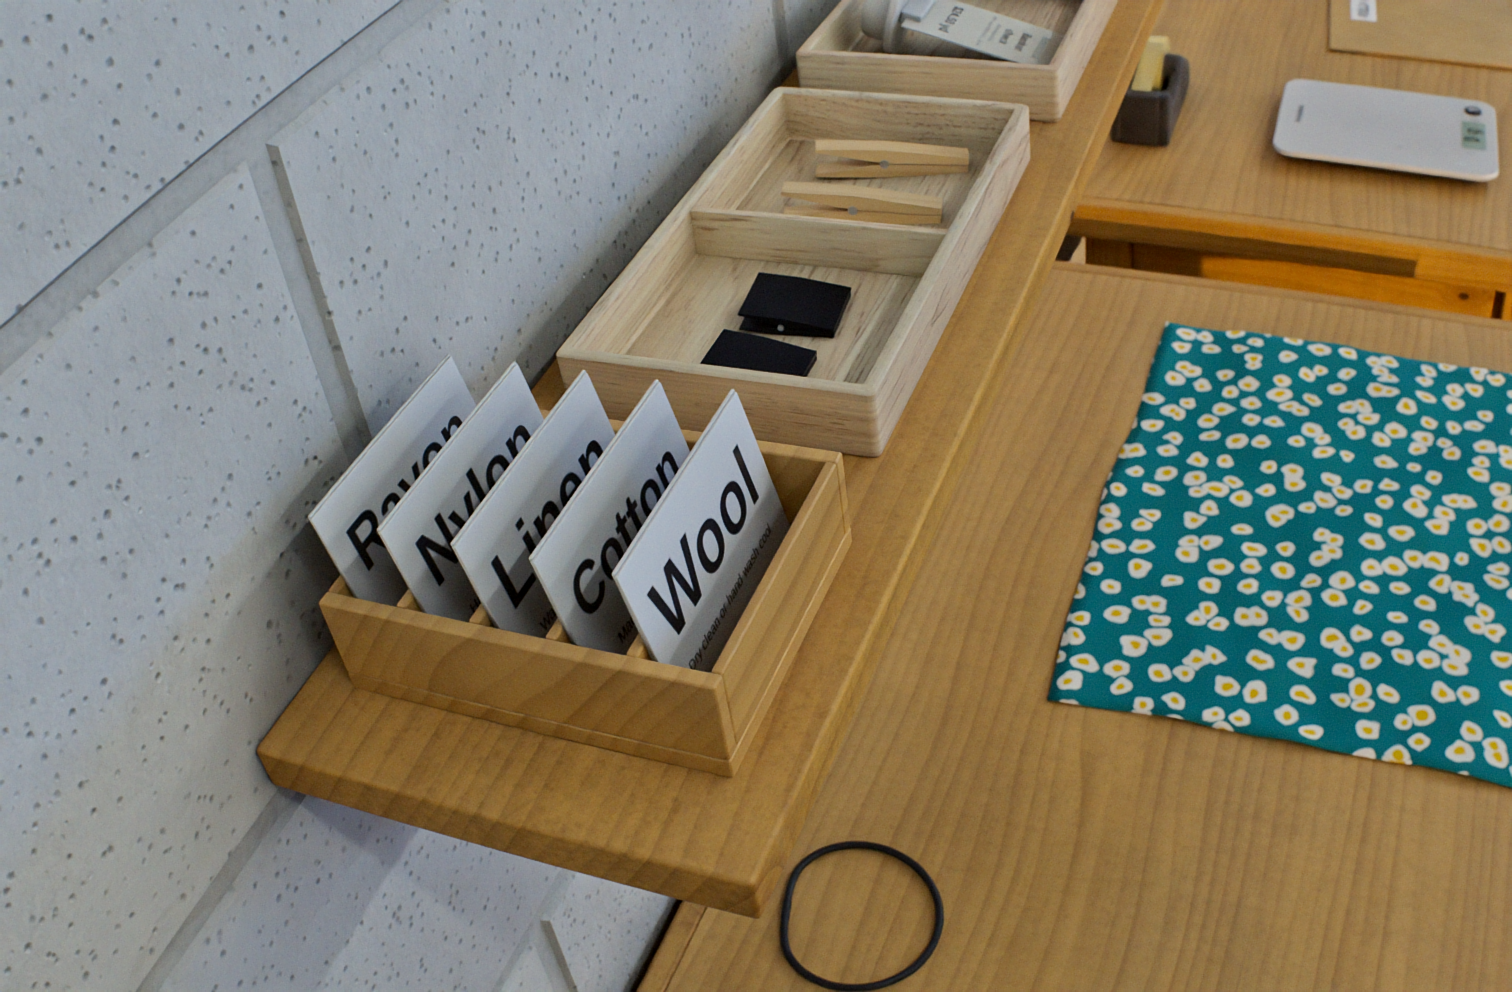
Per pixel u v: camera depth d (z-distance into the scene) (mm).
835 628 508
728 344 617
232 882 498
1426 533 1002
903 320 586
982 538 1057
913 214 688
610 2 642
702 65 738
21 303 374
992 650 976
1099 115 764
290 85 462
